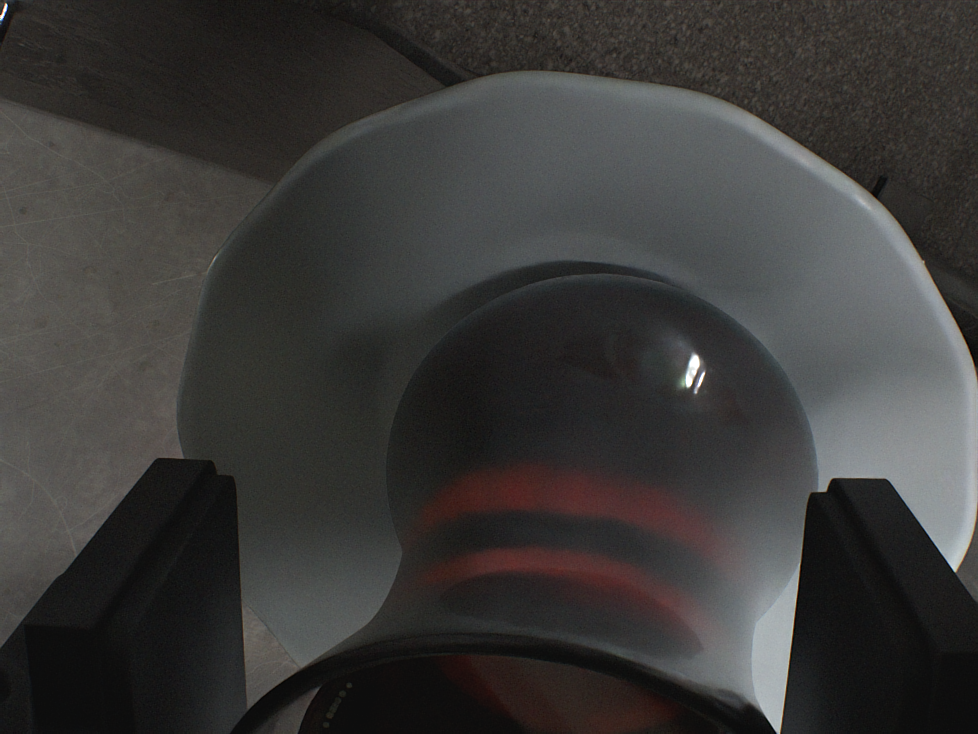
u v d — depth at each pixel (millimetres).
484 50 1540
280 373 177
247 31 973
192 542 110
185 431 176
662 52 1647
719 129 148
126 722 92
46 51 630
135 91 635
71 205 472
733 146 150
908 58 1829
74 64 630
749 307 170
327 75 945
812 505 123
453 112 153
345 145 156
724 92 1717
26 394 499
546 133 155
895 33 1797
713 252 166
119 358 510
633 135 153
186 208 493
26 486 517
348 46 1149
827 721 112
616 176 160
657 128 151
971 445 159
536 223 169
